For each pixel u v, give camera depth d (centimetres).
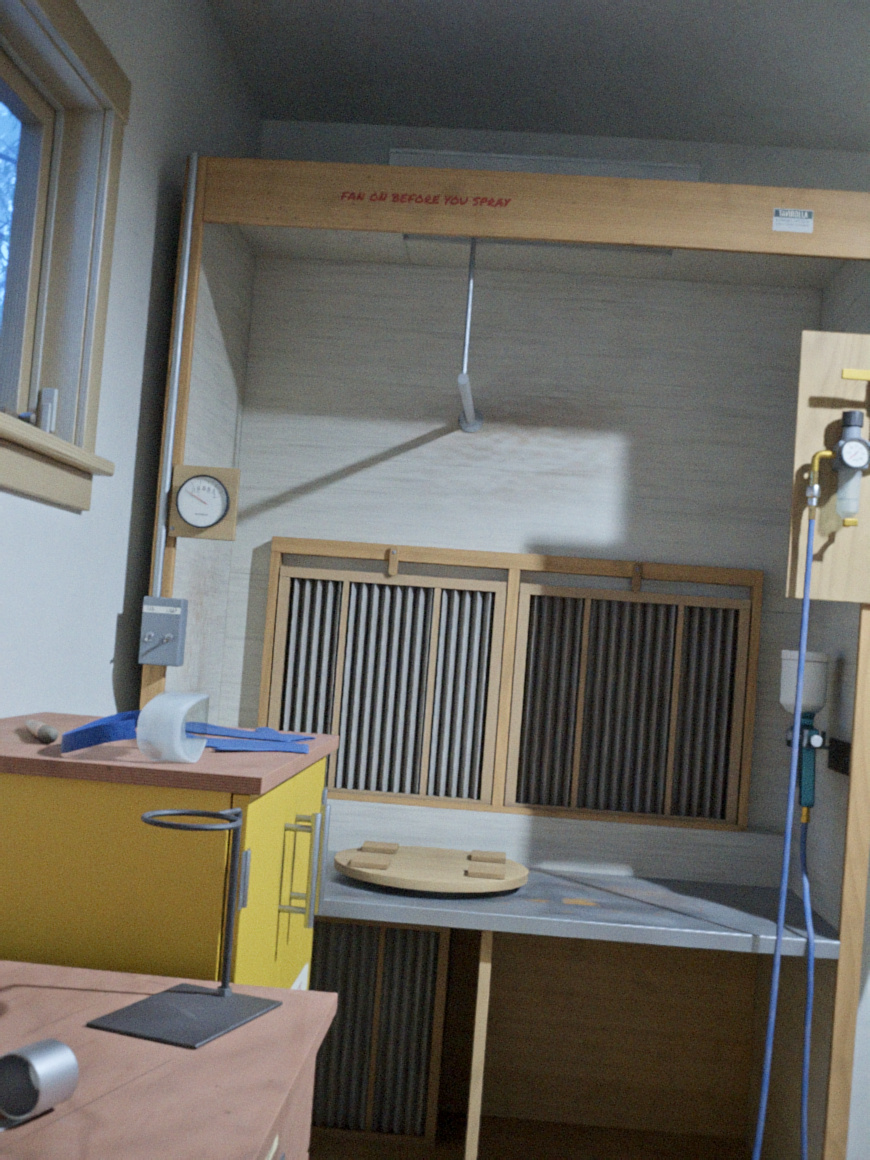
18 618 187.1
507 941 307.9
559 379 289.7
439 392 291.1
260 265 294.7
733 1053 303.7
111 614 230.7
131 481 236.8
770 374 287.0
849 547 227.2
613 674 283.4
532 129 316.7
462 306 291.6
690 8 250.2
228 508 232.7
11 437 171.1
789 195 231.5
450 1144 287.2
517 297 291.0
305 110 315.2
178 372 235.2
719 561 285.9
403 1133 285.9
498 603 283.8
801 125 301.4
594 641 285.2
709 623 281.7
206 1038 110.3
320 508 291.6
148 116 230.1
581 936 228.3
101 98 202.8
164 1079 100.8
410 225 235.3
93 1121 91.2
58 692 206.1
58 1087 90.5
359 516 291.0
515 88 293.6
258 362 293.8
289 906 160.0
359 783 285.0
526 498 289.0
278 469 292.5
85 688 219.2
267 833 148.9
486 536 289.1
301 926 180.6
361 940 290.3
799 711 223.5
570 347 289.8
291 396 293.0
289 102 310.9
